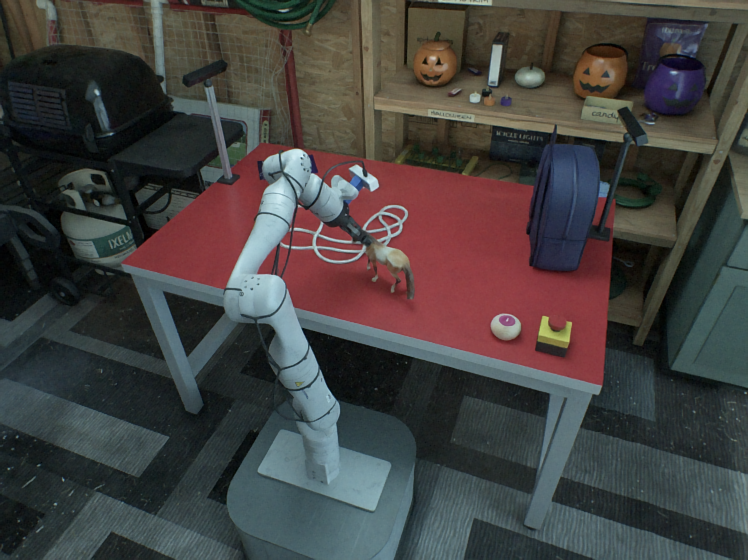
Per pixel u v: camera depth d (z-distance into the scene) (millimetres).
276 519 1409
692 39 1841
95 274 2687
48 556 1643
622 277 2320
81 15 2619
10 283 2647
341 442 1581
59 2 2818
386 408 2034
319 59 2555
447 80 2022
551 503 1738
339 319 1363
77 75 1828
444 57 1967
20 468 1874
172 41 2788
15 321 2440
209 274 1509
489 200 1773
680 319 2037
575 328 1319
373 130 2074
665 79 1739
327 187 1230
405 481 1483
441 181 1874
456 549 1633
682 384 2090
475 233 1633
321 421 1271
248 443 1930
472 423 1975
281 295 986
